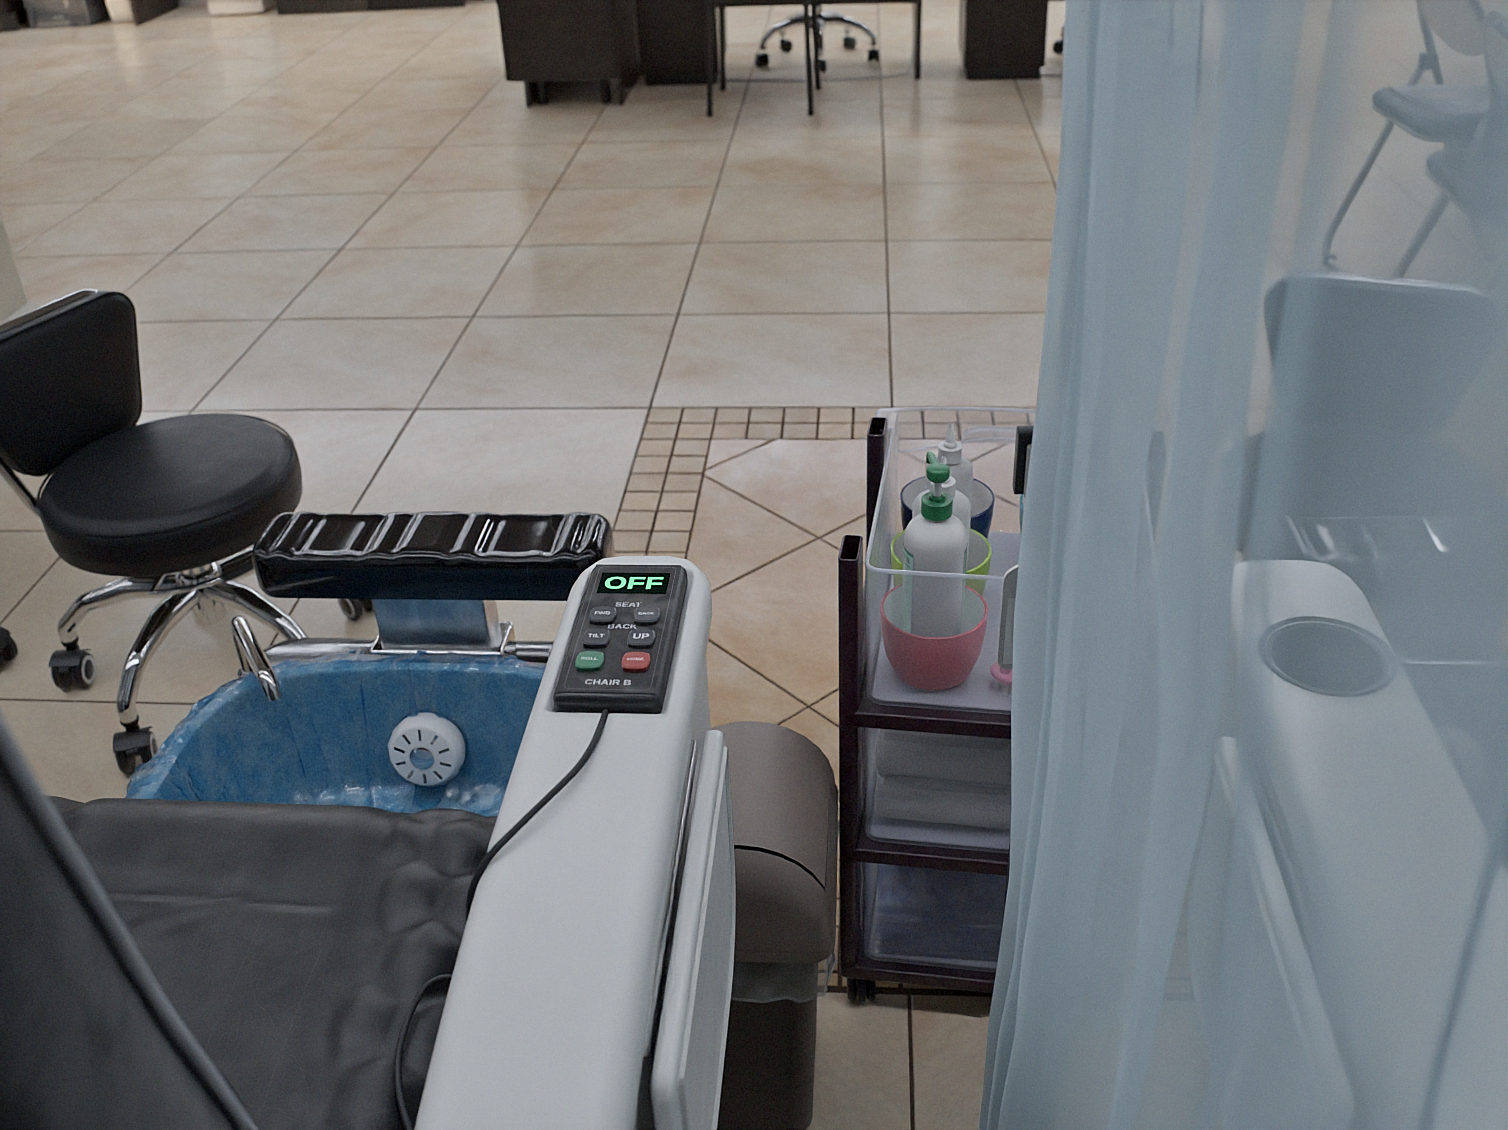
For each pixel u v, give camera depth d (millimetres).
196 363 3387
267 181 4689
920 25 5391
